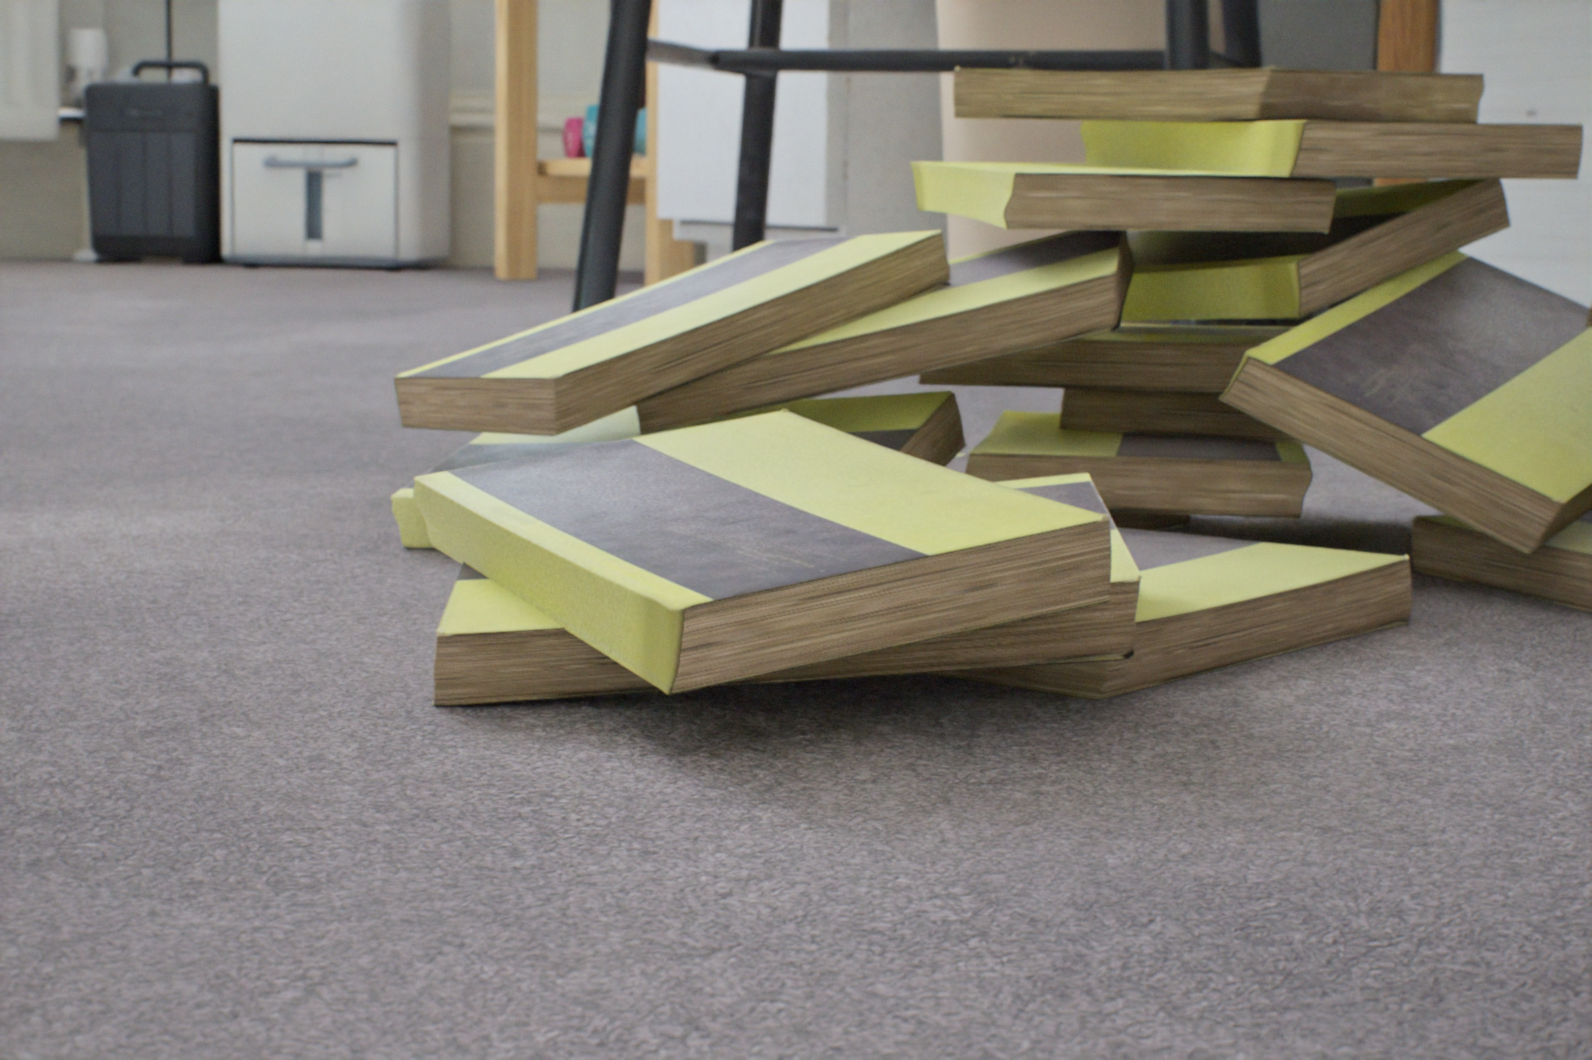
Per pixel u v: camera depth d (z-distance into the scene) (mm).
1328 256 928
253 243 3357
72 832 520
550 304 2584
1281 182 913
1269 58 2420
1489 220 971
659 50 1750
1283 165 905
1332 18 2440
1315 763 598
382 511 1011
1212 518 1029
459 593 672
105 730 613
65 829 522
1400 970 442
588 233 1705
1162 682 689
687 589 596
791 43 2326
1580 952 454
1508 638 767
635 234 3506
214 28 3589
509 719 633
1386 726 640
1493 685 695
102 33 3518
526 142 3134
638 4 1710
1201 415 974
